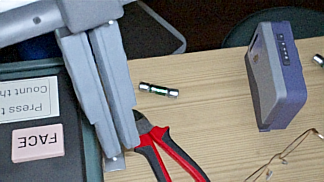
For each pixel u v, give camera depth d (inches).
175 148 21.24
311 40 25.43
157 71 23.90
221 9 65.65
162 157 21.55
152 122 22.42
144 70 23.88
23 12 9.72
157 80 23.63
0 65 19.25
